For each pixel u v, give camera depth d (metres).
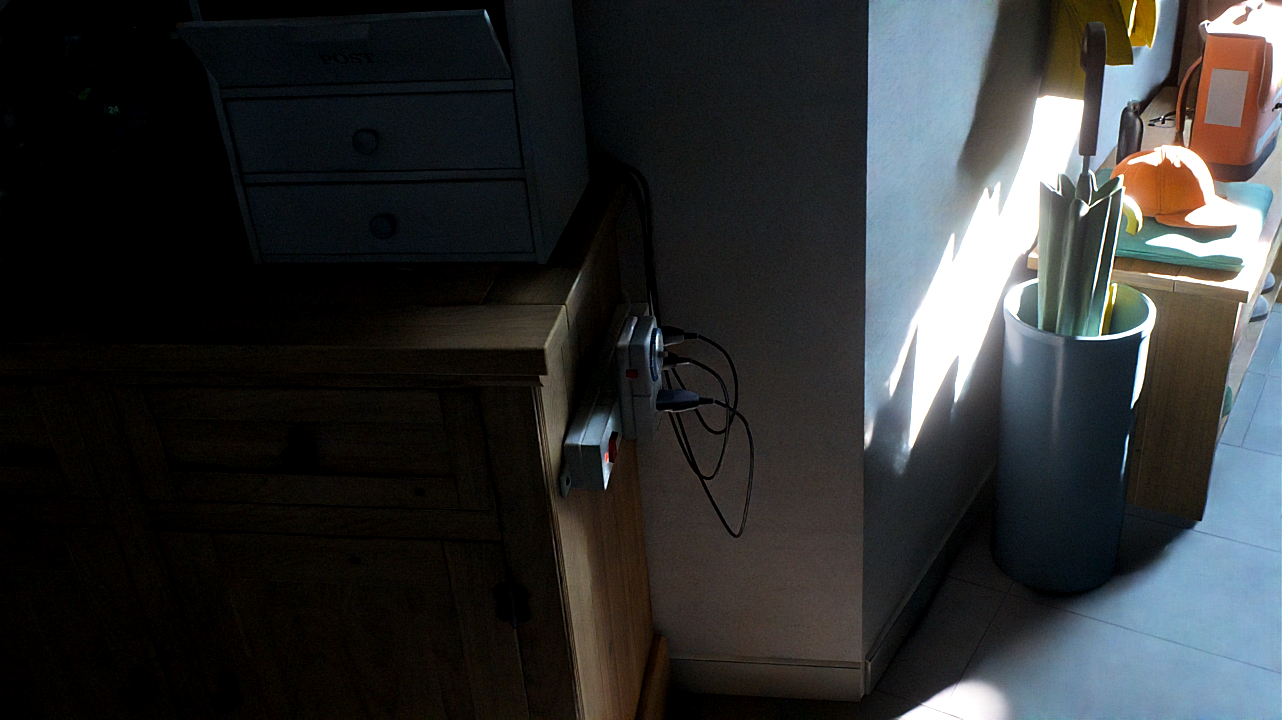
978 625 1.983
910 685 1.881
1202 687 1.830
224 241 1.400
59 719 1.498
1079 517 1.956
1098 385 1.839
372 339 1.156
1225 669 1.857
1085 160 1.739
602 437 1.273
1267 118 2.257
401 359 1.145
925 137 1.610
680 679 1.892
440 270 1.283
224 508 1.289
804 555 1.752
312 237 1.302
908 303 1.685
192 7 1.198
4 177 1.592
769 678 1.862
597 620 1.452
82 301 1.287
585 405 1.331
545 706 1.354
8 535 1.358
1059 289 1.821
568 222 1.367
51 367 1.216
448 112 1.209
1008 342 1.913
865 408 1.624
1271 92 2.186
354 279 1.280
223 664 1.403
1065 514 1.956
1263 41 2.145
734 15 1.400
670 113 1.468
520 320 1.166
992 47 1.770
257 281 1.296
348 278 1.284
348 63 1.181
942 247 1.760
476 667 1.342
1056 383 1.854
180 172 1.277
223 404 1.222
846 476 1.676
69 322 1.243
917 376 1.782
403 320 1.186
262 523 1.290
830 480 1.684
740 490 1.715
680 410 1.365
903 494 1.839
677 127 1.475
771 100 1.441
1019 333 1.866
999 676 1.882
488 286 1.239
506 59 1.166
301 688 1.404
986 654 1.925
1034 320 2.002
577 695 1.345
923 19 1.519
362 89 1.211
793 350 1.596
